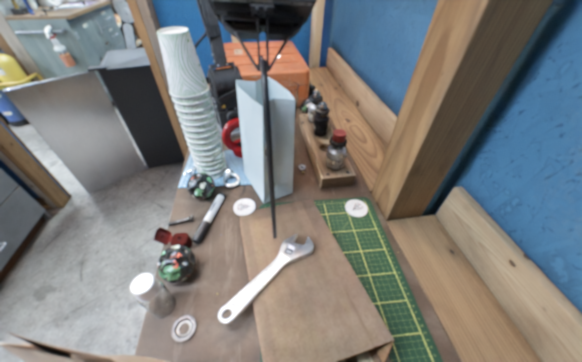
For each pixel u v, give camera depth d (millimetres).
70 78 1404
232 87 693
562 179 335
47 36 2098
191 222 542
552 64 334
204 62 1280
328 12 1229
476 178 470
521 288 384
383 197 553
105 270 1377
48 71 2387
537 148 362
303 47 1300
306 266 440
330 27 1221
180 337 378
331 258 450
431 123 381
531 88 362
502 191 421
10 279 1337
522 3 280
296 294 398
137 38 3711
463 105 366
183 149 1523
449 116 376
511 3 278
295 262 448
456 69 325
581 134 311
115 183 1889
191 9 1120
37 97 1349
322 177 596
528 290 373
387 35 723
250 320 399
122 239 1525
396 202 511
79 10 2295
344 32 1044
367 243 502
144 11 1031
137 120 1727
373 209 568
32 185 1544
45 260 1420
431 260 479
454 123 387
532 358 364
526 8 284
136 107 1670
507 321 400
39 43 2226
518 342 379
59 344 1119
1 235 1303
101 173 1779
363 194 607
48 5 2433
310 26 1237
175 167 2030
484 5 277
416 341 376
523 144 381
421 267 468
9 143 1376
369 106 834
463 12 303
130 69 1516
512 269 395
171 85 475
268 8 242
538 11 288
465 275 457
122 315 1208
